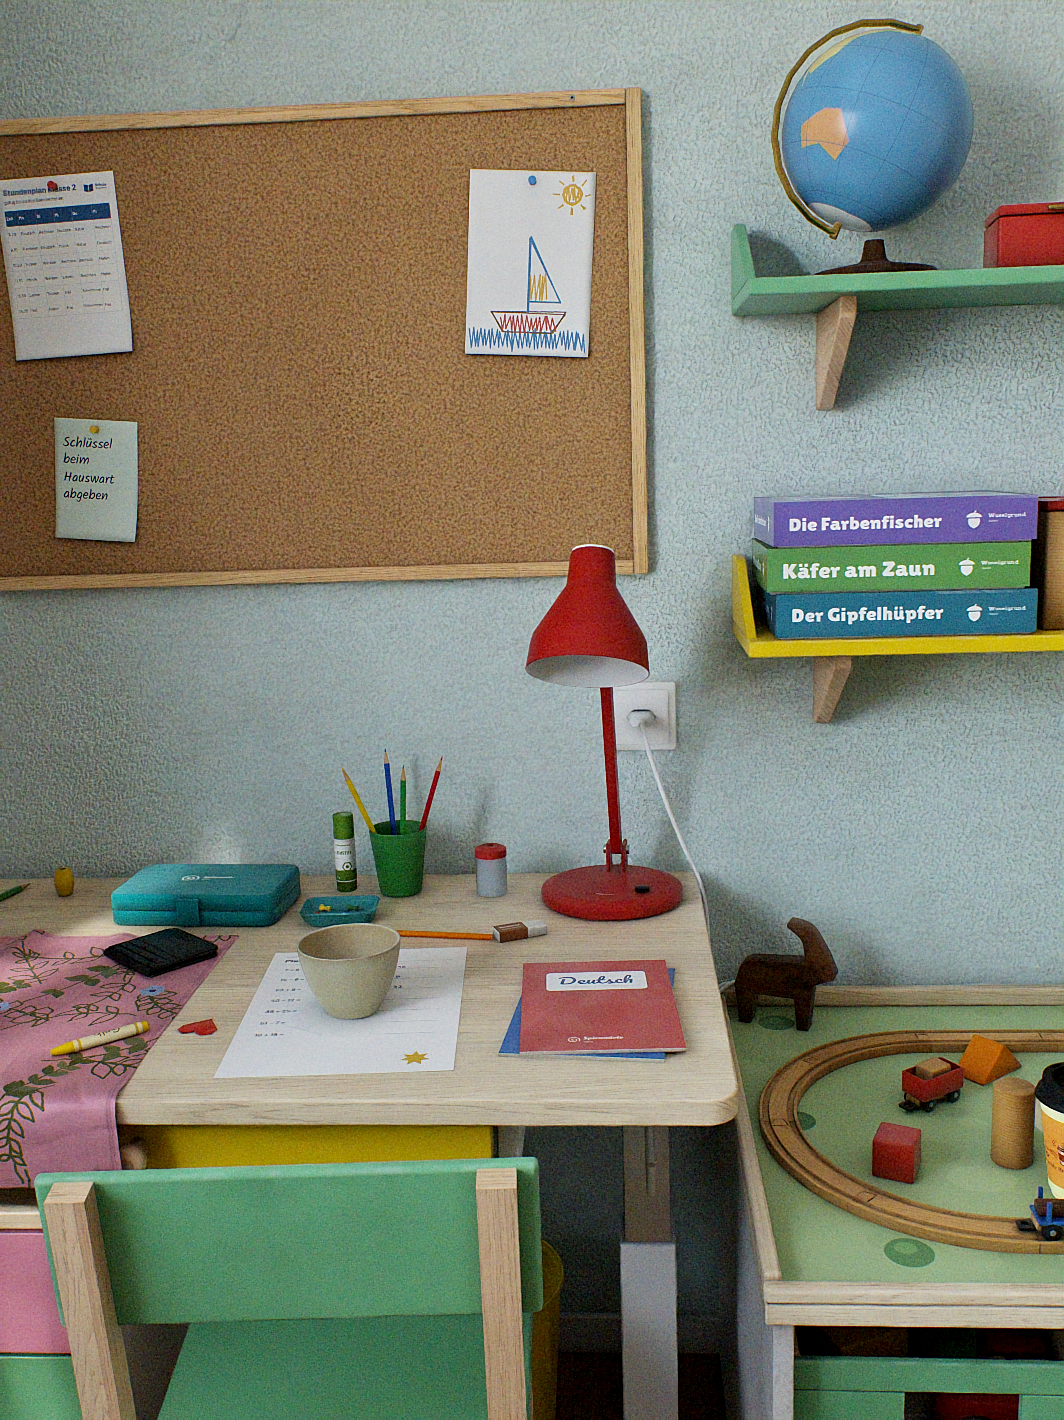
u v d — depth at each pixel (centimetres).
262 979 136.6
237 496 163.4
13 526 165.9
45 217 158.3
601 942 144.1
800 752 166.2
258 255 157.7
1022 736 164.0
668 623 164.1
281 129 154.8
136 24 154.7
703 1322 180.8
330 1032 123.3
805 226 154.2
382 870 160.8
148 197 157.2
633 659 134.5
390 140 154.2
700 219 154.8
